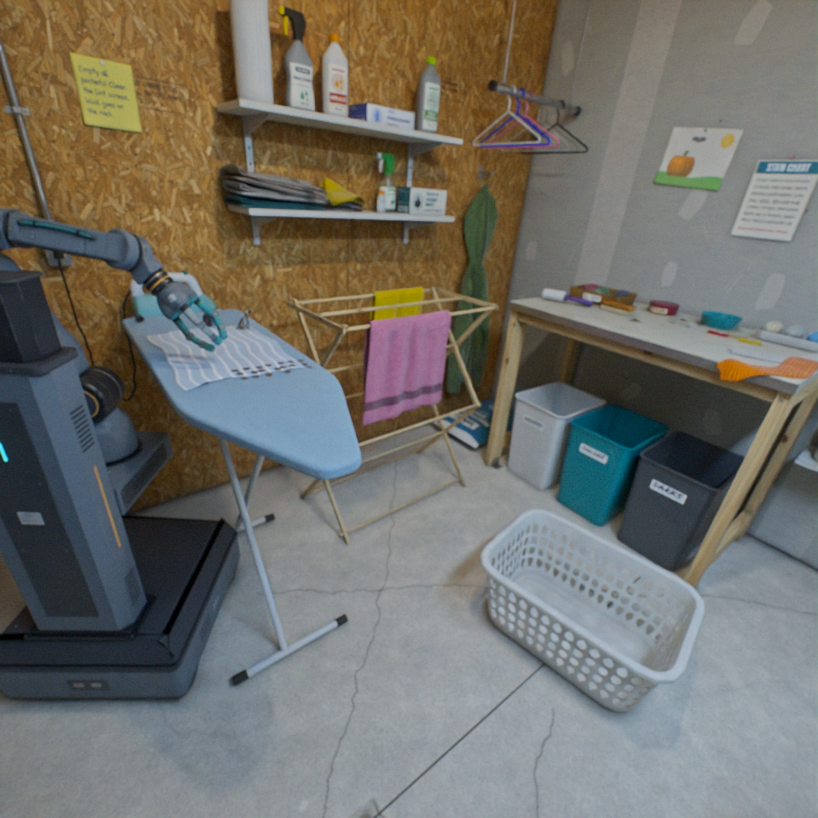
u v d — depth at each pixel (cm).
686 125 186.6
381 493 213.6
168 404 179.0
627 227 214.9
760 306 181.1
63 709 119.1
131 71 132.6
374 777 110.4
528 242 260.8
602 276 230.4
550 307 193.9
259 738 116.2
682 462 199.2
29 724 115.3
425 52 185.4
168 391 97.7
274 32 150.6
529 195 253.0
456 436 259.0
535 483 225.6
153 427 179.1
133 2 127.2
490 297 272.2
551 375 270.0
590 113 216.1
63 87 125.5
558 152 214.5
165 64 136.8
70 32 122.1
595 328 171.1
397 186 202.6
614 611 154.6
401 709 125.3
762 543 200.8
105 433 110.2
